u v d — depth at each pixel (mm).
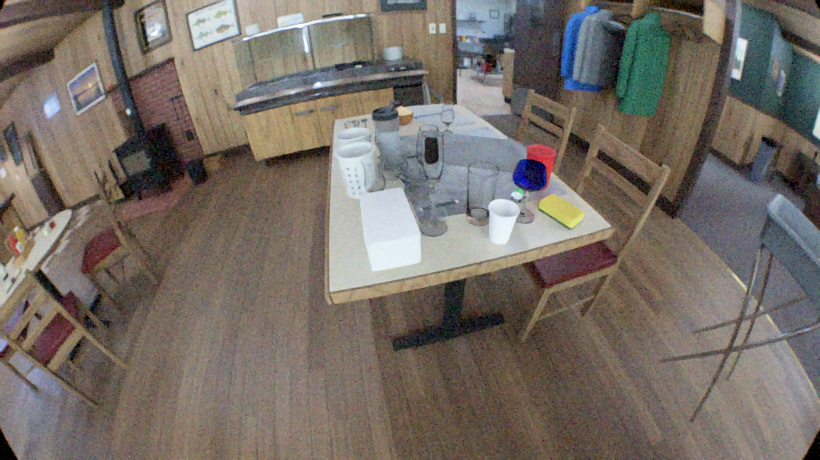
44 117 1670
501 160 951
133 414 763
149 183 2496
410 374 1098
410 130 1234
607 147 977
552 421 855
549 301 1331
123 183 2601
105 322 1148
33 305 448
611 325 1154
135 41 1919
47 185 2132
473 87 5276
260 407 951
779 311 785
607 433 750
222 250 1784
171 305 1370
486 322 1235
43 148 1892
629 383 895
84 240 1990
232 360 1125
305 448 828
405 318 1331
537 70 2985
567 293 1355
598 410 842
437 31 2922
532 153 726
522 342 1170
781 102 1845
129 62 2036
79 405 648
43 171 2017
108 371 906
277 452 800
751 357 696
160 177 2508
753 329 813
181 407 876
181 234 1966
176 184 2785
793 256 315
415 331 1270
